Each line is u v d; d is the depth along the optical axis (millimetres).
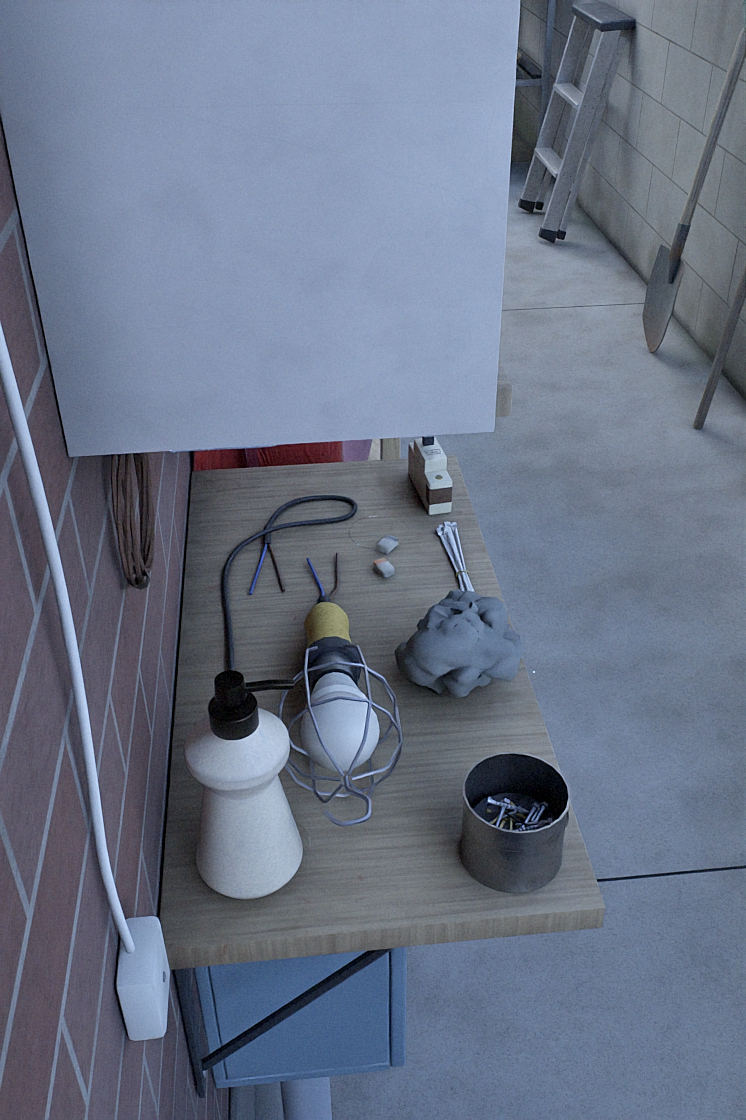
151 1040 673
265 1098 1433
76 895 488
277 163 461
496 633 886
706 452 2842
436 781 824
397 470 1209
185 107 444
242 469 1214
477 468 2785
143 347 502
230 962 720
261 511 1141
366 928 717
